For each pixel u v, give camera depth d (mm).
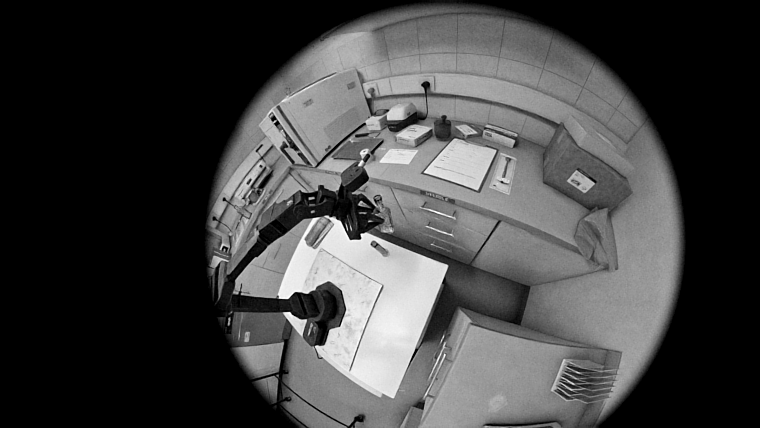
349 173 212
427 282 514
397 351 415
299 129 359
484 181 469
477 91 458
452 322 849
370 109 715
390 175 492
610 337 255
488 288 1196
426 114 694
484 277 1234
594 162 284
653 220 191
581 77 201
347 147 611
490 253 785
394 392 345
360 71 434
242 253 107
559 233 395
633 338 162
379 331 441
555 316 640
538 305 863
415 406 769
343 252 559
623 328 219
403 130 565
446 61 370
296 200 163
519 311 1087
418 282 514
